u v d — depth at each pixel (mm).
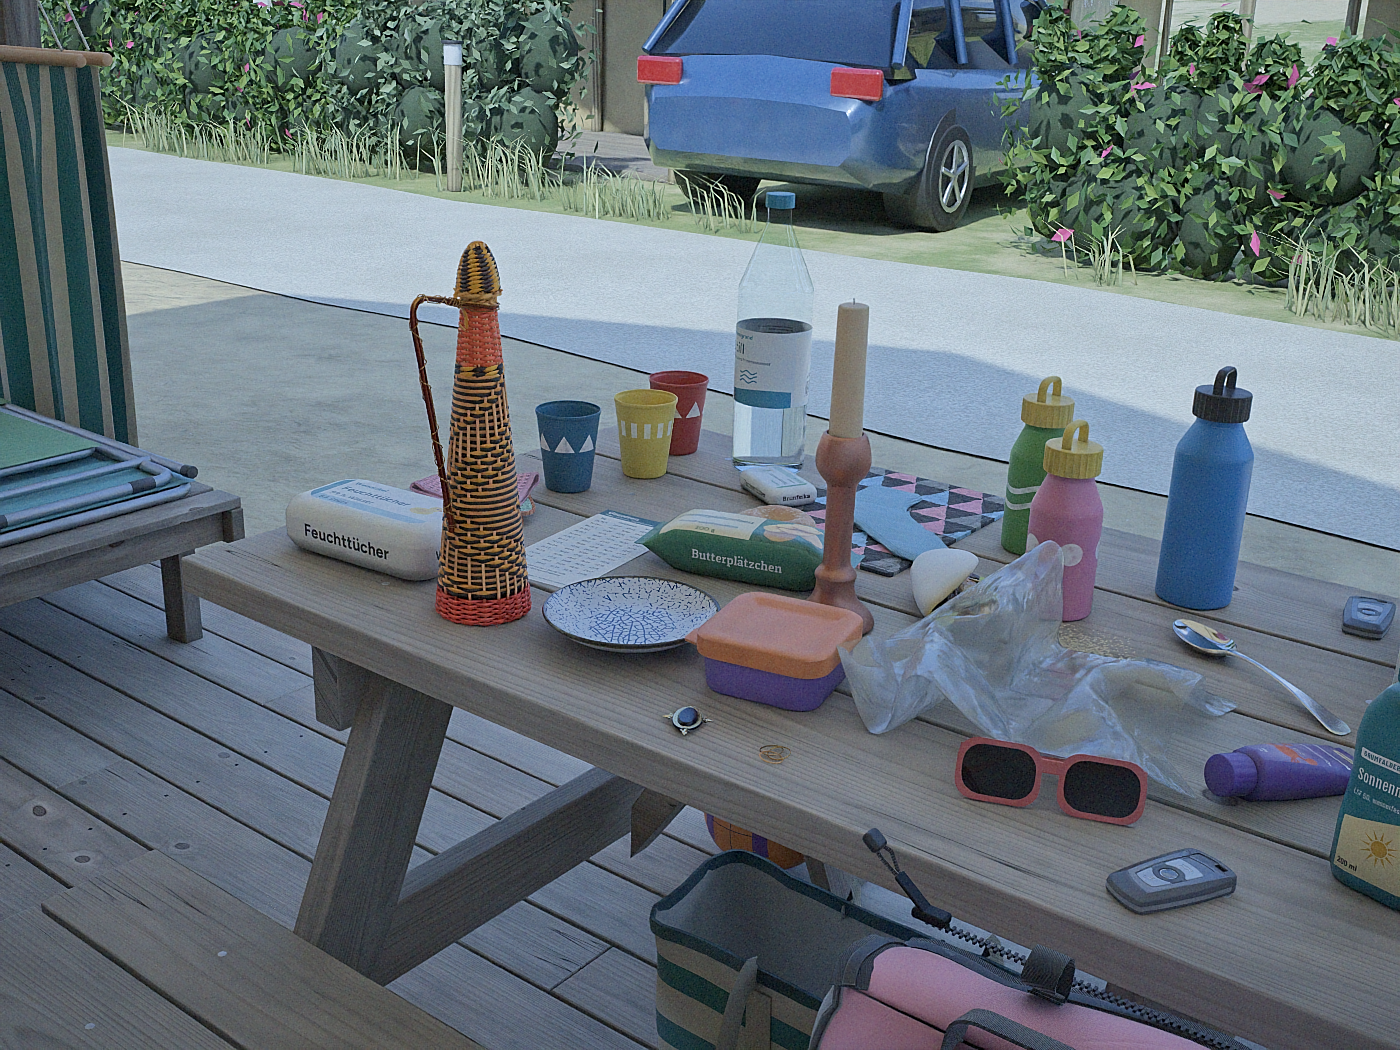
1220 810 1047
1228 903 937
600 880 2265
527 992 2003
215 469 4106
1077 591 1351
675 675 1227
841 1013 751
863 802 1042
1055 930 927
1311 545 3824
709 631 1187
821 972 1666
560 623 1281
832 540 1301
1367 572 3654
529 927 2144
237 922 1380
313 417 4635
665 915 1607
